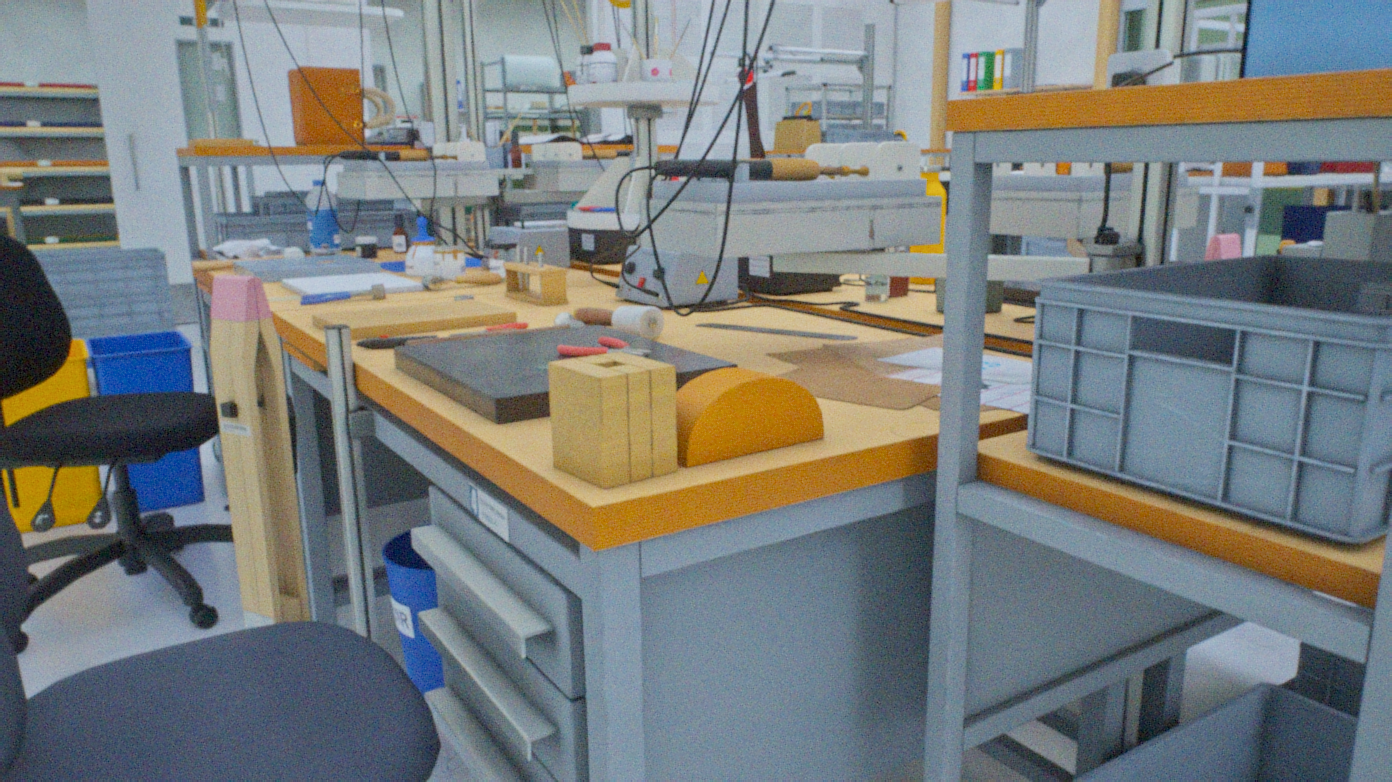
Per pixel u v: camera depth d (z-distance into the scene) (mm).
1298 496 753
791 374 1332
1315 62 746
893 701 1215
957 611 1007
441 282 2232
